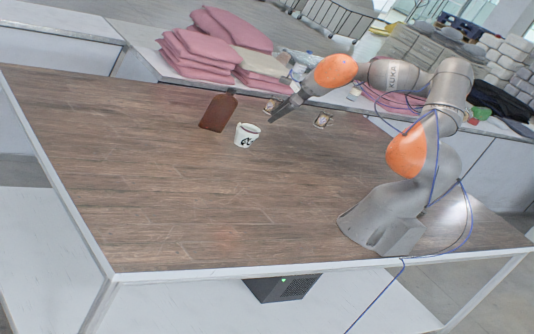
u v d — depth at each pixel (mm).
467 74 2044
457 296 3728
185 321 2283
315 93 2223
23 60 2842
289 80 2235
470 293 3829
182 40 2853
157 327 2194
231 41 3441
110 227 1567
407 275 3736
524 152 4797
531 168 5054
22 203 2550
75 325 2041
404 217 1978
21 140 3155
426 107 2036
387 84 2144
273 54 4340
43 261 2274
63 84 2272
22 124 1978
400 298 3029
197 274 1562
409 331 2786
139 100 2410
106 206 1648
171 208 1769
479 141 4360
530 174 5124
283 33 9143
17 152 3195
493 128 4508
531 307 3971
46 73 2306
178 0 8561
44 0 6159
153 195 1796
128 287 2335
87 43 2940
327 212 2136
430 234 2301
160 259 1527
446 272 3973
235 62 2866
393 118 3700
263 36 3522
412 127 1931
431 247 2199
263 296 2554
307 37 9579
